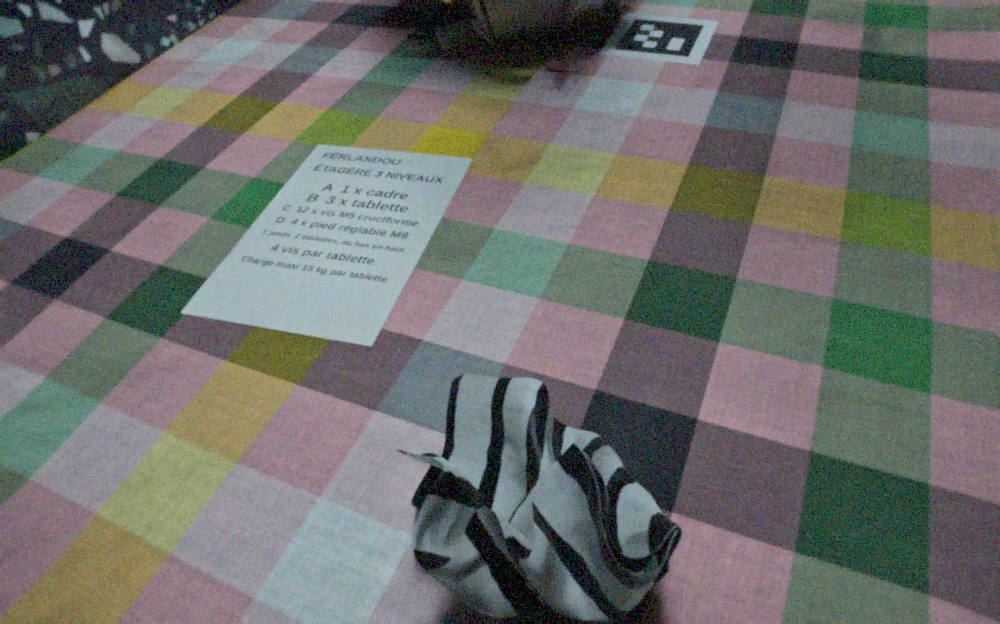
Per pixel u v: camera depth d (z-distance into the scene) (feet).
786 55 1.996
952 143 1.617
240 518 1.111
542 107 1.928
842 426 1.112
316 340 1.378
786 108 1.794
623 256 1.457
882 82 1.843
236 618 0.993
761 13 2.211
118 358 1.402
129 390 1.336
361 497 1.116
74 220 1.787
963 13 2.073
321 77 2.210
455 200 1.664
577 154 1.746
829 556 0.965
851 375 1.180
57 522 1.137
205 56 2.444
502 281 1.442
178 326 1.451
